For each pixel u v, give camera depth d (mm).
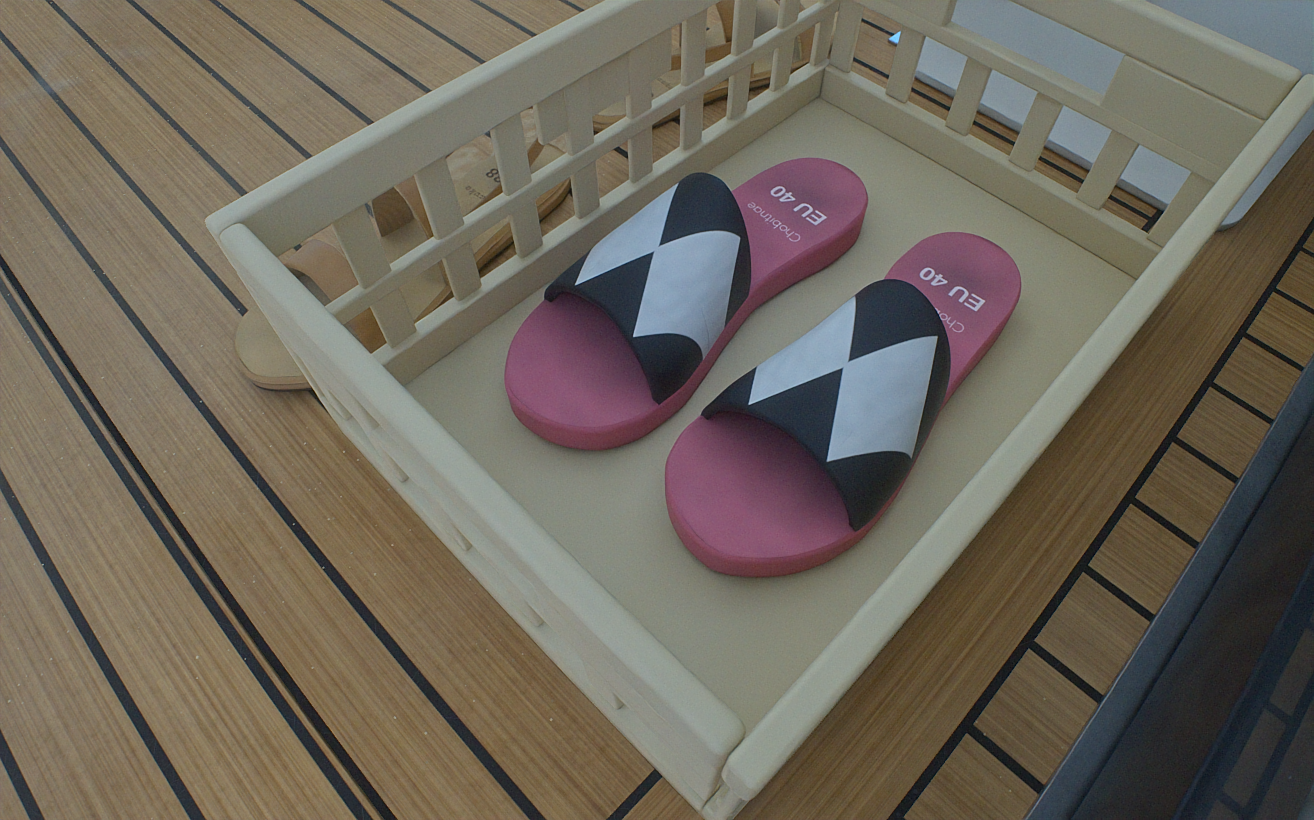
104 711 364
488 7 697
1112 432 451
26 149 595
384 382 265
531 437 436
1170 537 415
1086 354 272
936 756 355
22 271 523
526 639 386
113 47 672
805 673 214
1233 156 410
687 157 524
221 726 362
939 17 487
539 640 357
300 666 378
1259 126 392
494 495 242
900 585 226
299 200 326
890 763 354
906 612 222
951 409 446
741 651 371
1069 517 421
